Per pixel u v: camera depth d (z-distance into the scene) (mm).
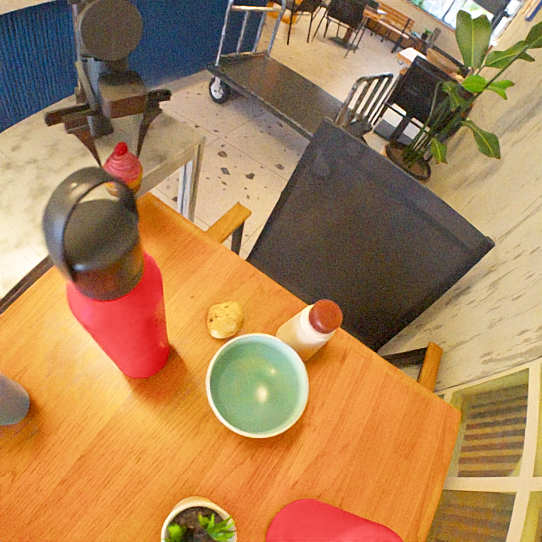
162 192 1413
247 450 325
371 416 393
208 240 461
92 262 134
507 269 569
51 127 517
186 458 300
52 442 258
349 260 737
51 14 820
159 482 277
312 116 1680
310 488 320
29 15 741
